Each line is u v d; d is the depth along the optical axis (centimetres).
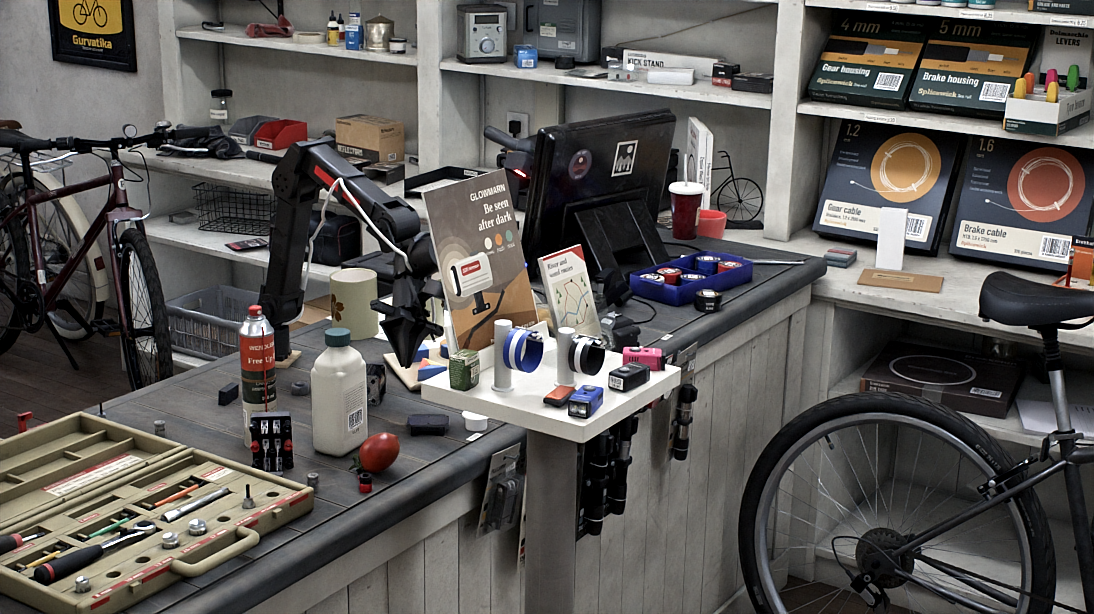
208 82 534.0
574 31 437.7
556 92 451.9
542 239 329.0
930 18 380.0
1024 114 348.5
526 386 207.2
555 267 213.3
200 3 523.6
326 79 510.1
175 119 519.4
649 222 343.0
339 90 508.0
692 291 319.2
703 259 338.7
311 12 506.2
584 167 328.3
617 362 217.3
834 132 407.5
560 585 218.8
